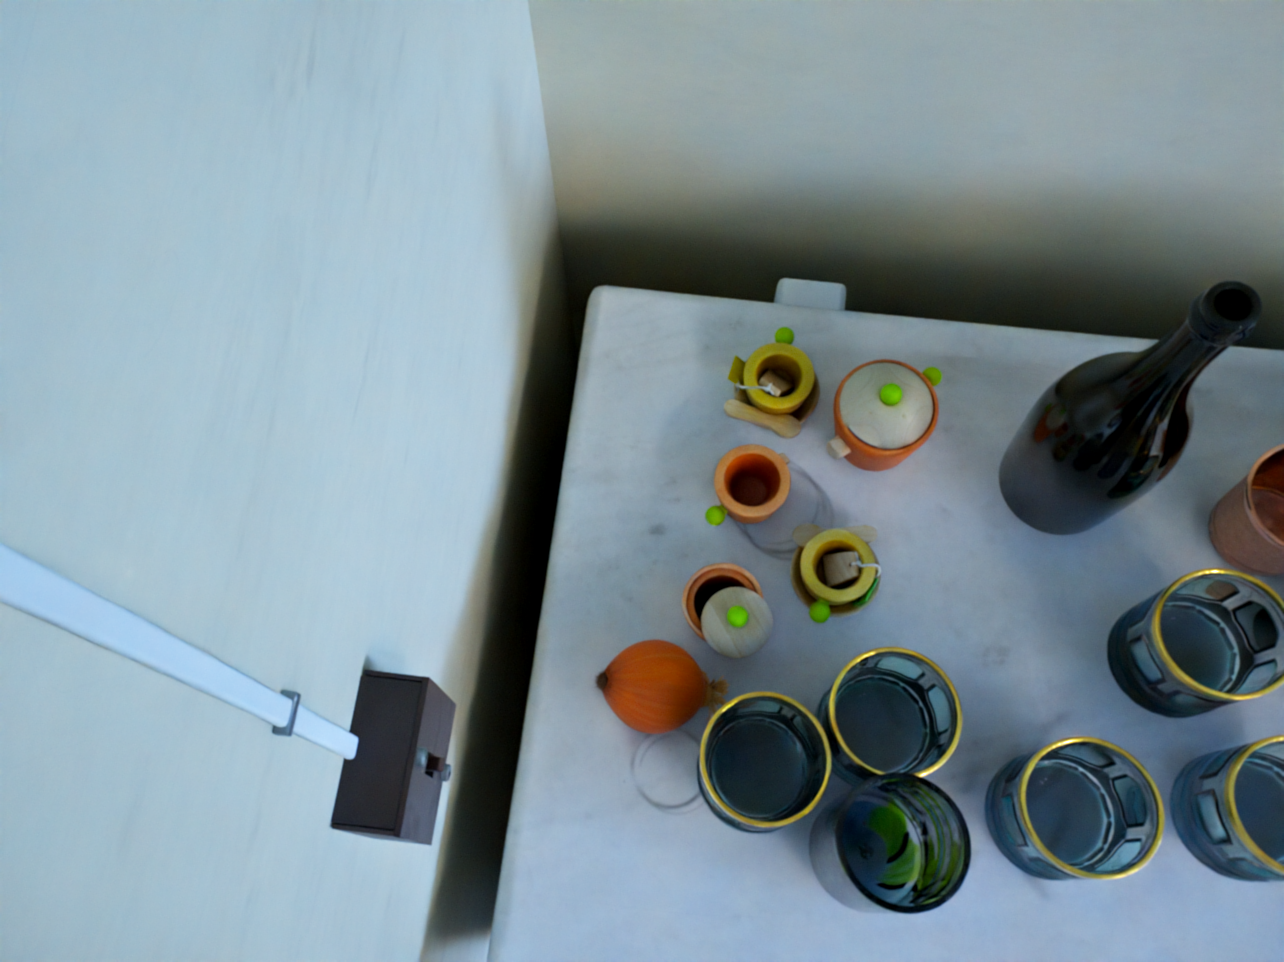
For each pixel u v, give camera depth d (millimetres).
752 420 989
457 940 1074
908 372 934
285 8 439
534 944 897
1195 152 960
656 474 995
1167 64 875
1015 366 1015
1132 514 978
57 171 307
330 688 585
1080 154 975
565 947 896
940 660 948
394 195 596
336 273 521
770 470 963
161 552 385
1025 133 958
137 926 407
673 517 985
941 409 1006
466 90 725
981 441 997
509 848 919
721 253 1179
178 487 391
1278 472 950
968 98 927
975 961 889
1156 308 1182
